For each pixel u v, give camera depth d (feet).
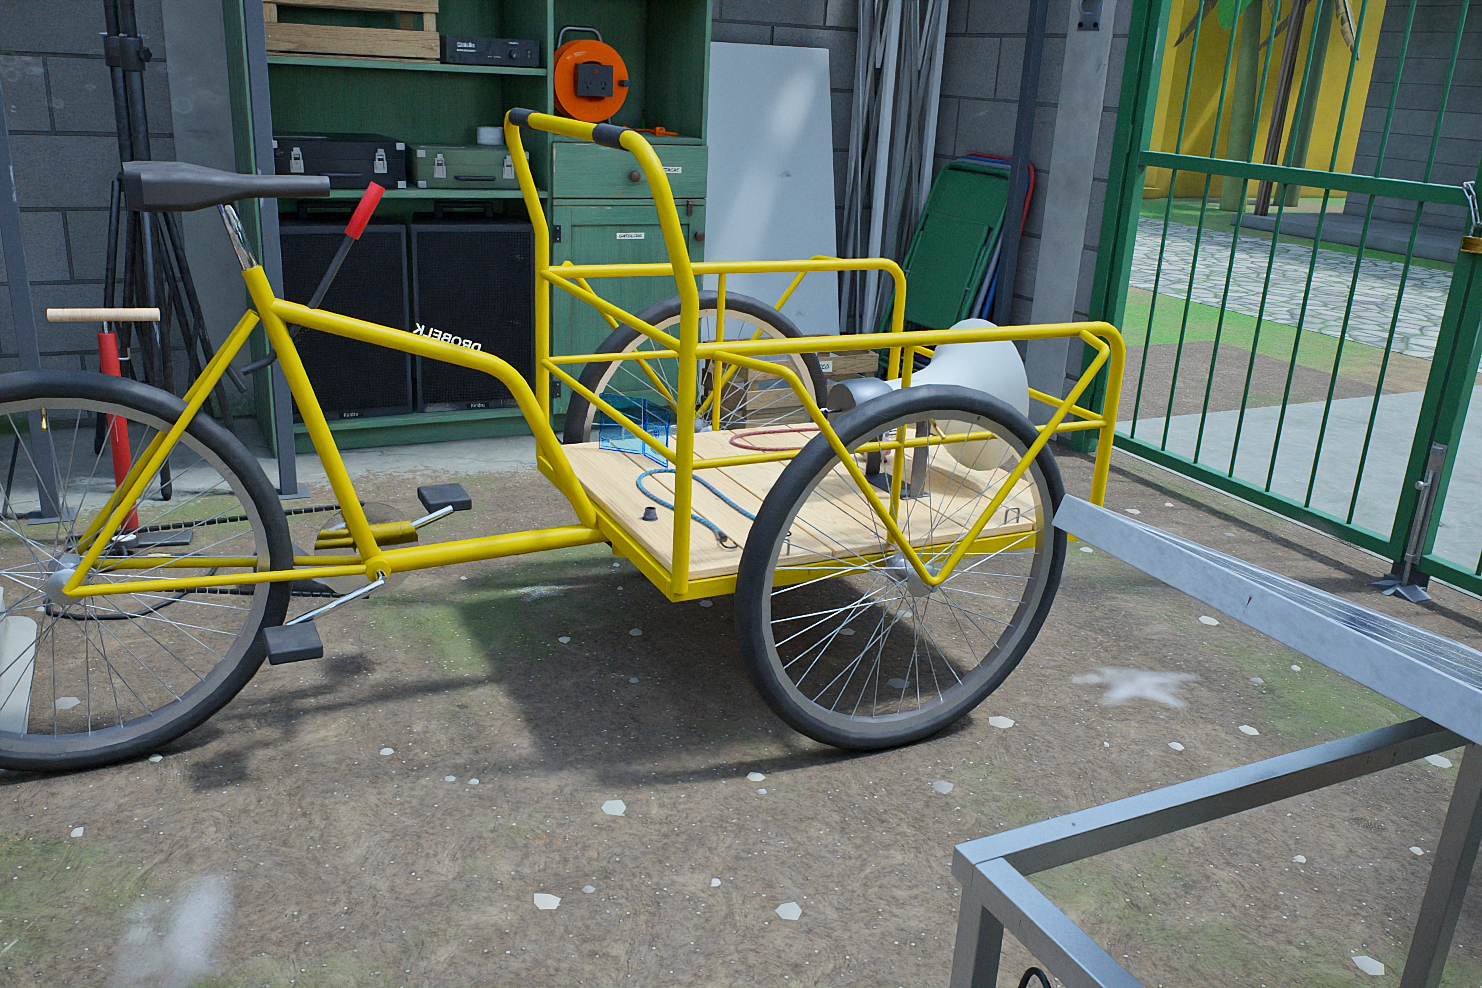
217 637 8.092
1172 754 7.296
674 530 6.378
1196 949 5.656
